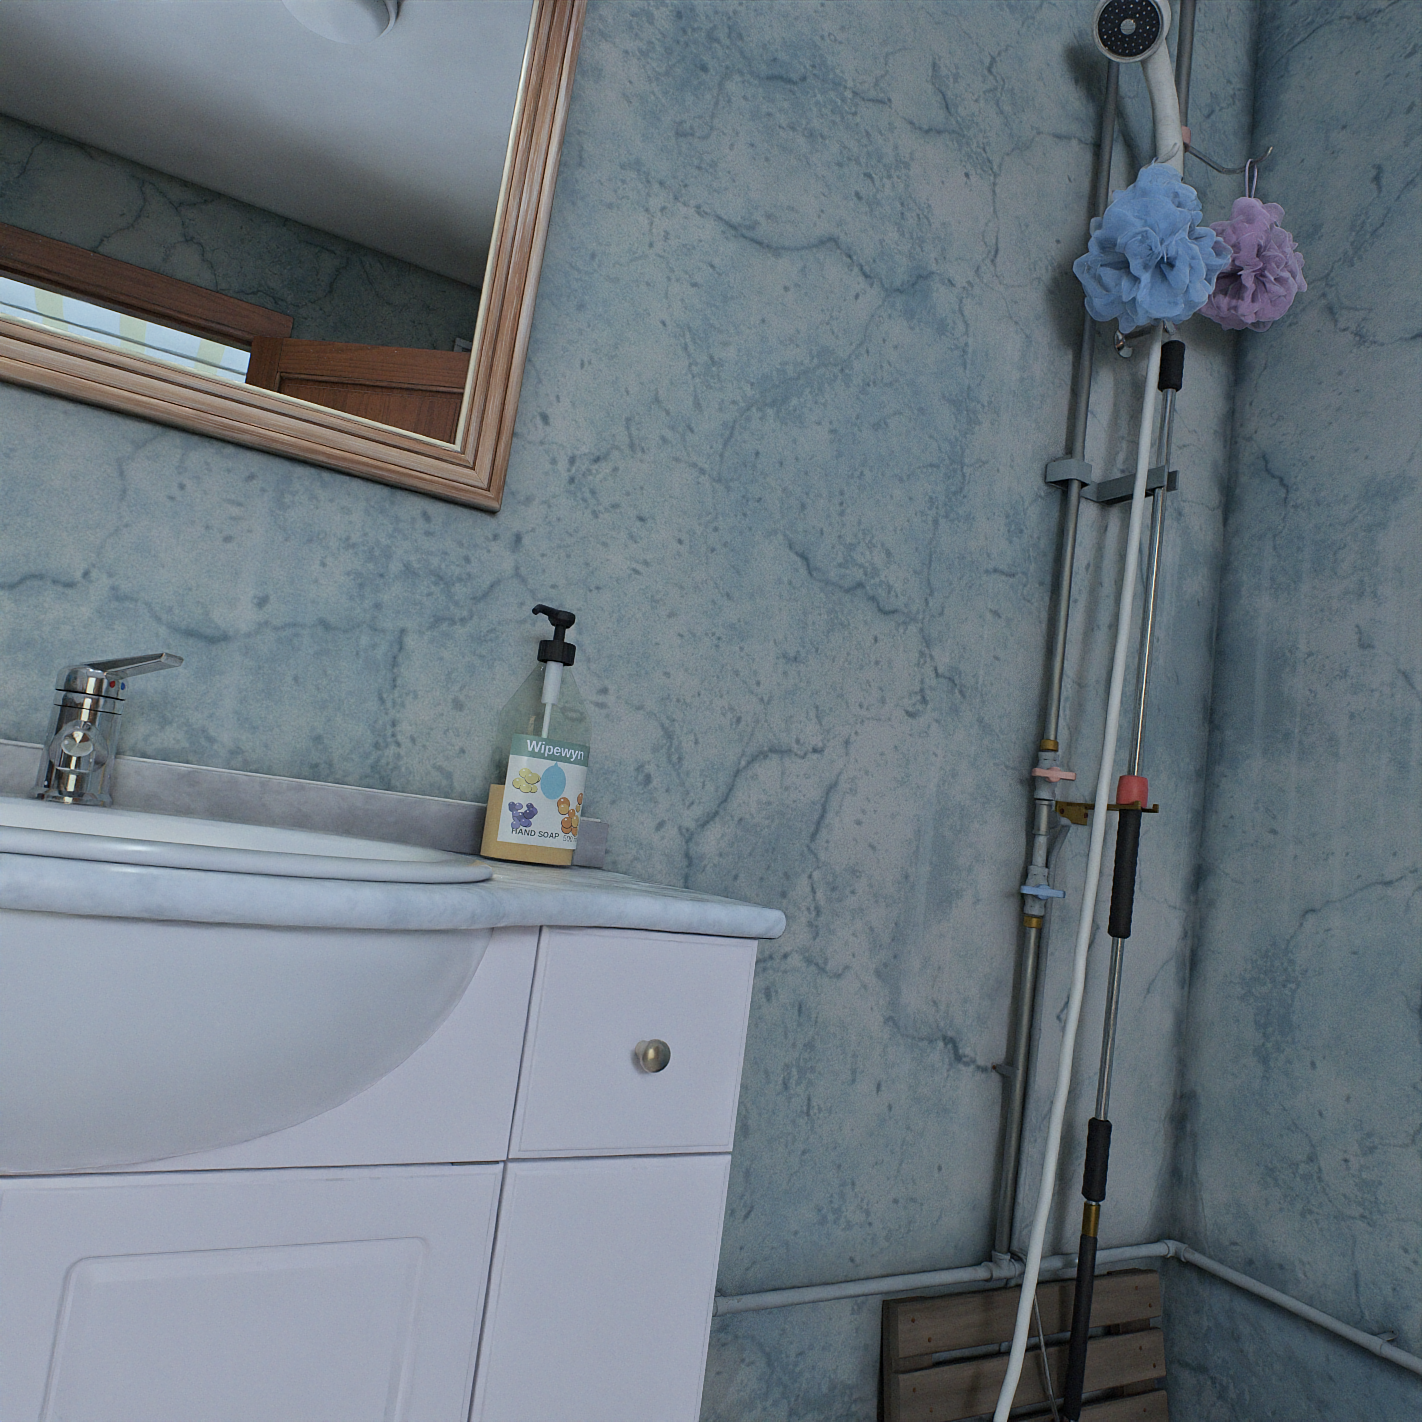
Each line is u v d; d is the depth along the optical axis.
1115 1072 1.436
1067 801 1.409
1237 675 1.535
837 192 1.258
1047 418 1.417
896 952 1.259
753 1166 1.152
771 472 1.197
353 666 0.965
